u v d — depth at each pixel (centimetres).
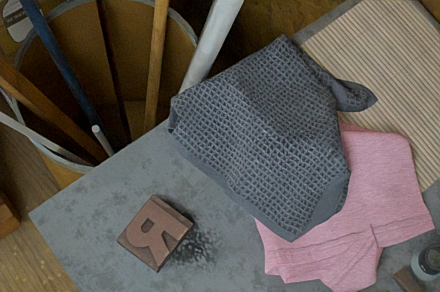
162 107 201.8
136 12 155.8
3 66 133.0
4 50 163.7
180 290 98.9
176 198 102.5
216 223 101.6
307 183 97.9
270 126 99.6
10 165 196.8
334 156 97.2
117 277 99.2
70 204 101.9
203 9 206.8
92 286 98.8
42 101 150.0
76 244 100.3
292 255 97.6
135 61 179.0
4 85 135.7
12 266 189.0
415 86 107.6
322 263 98.7
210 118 104.3
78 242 100.4
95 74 181.9
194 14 210.5
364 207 100.3
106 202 102.1
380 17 110.7
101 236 100.7
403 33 110.0
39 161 197.3
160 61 161.1
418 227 100.9
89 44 167.4
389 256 100.7
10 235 191.3
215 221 101.6
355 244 97.8
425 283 99.6
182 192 102.7
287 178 99.8
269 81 105.1
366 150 101.0
